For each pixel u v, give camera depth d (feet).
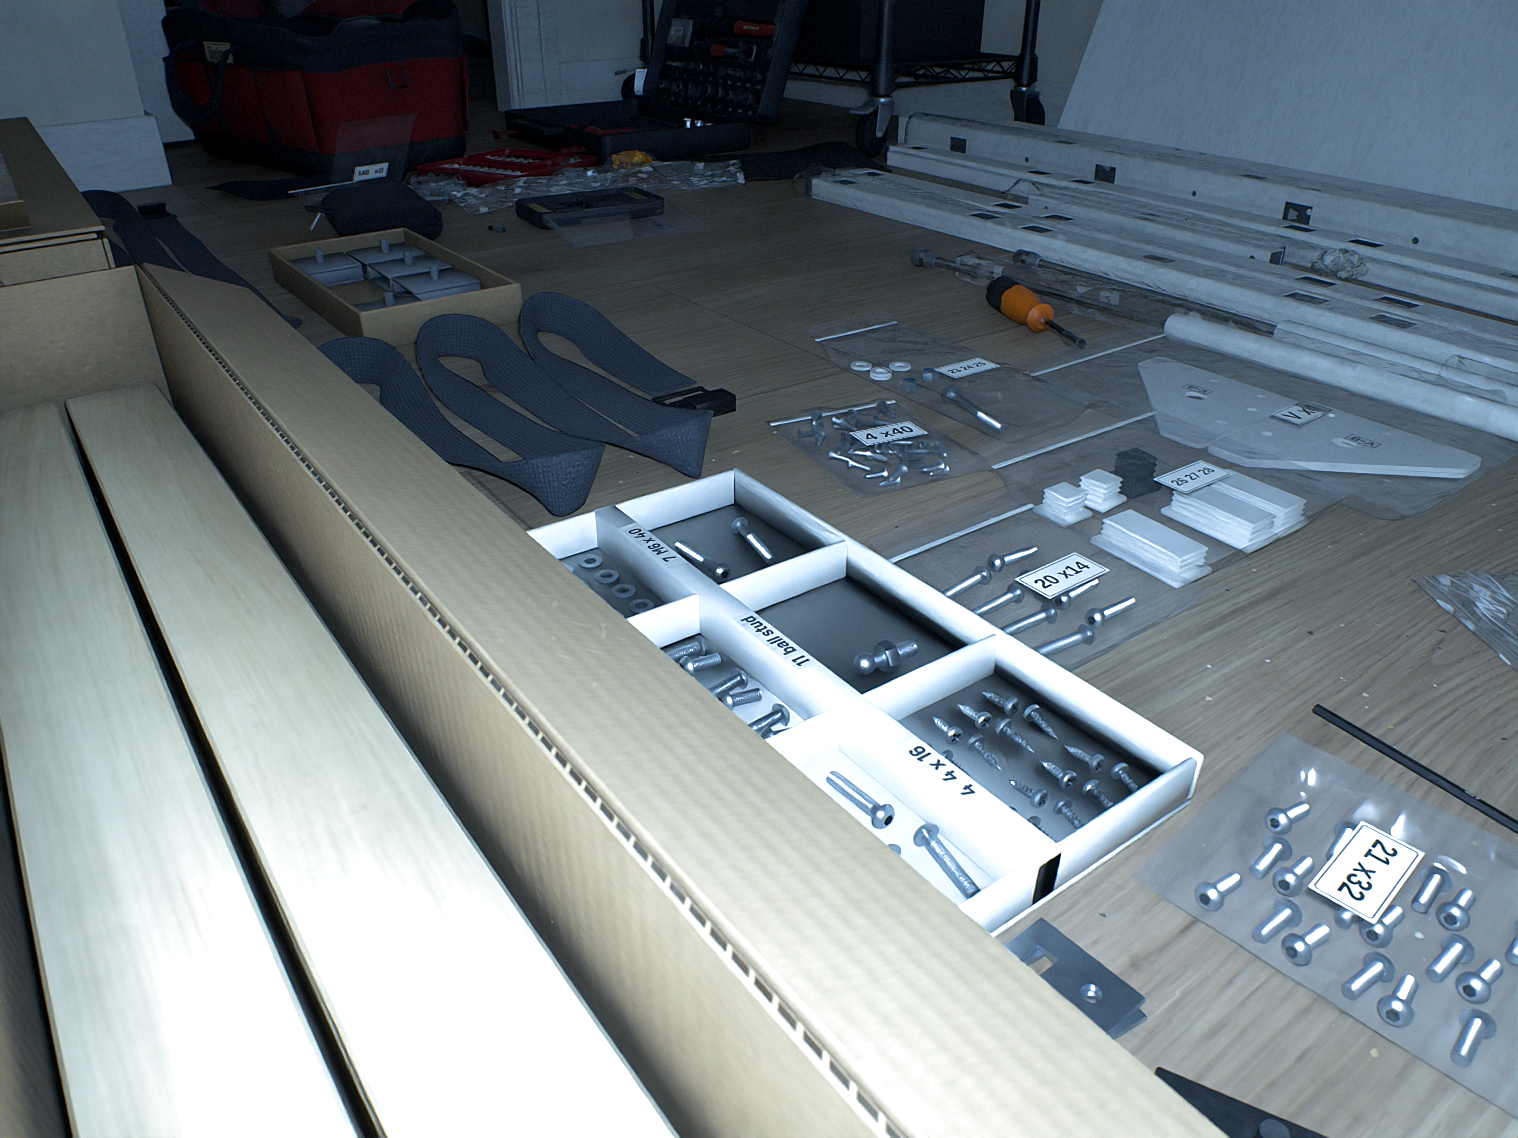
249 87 4.938
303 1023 0.818
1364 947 1.141
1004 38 6.245
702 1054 0.727
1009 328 3.038
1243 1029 1.054
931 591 1.630
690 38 6.362
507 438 2.329
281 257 3.322
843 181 4.670
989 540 1.944
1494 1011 1.065
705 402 2.416
